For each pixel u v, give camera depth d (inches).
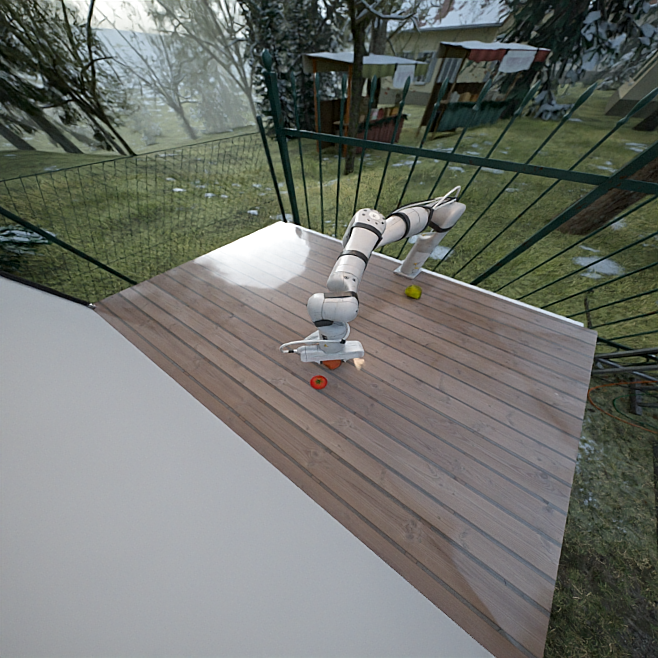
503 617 12.91
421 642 10.04
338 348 16.73
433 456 18.11
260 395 21.29
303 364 23.47
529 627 12.69
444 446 18.59
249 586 7.88
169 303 29.14
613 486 39.65
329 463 17.76
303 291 30.80
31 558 5.45
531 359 24.04
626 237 92.07
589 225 91.75
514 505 16.16
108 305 28.83
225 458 14.56
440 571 14.05
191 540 8.19
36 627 4.60
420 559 14.38
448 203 19.73
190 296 30.01
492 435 19.16
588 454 42.85
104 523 7.06
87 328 21.41
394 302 29.53
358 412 20.33
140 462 10.15
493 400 21.12
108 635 5.05
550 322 27.46
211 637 6.04
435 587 13.62
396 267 34.49
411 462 17.84
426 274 33.41
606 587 32.04
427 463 17.80
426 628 11.02
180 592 6.56
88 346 17.97
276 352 24.40
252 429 19.34
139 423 12.70
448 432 19.29
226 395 21.27
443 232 23.50
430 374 22.82
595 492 39.09
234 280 32.22
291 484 16.52
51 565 5.53
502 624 12.75
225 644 6.07
